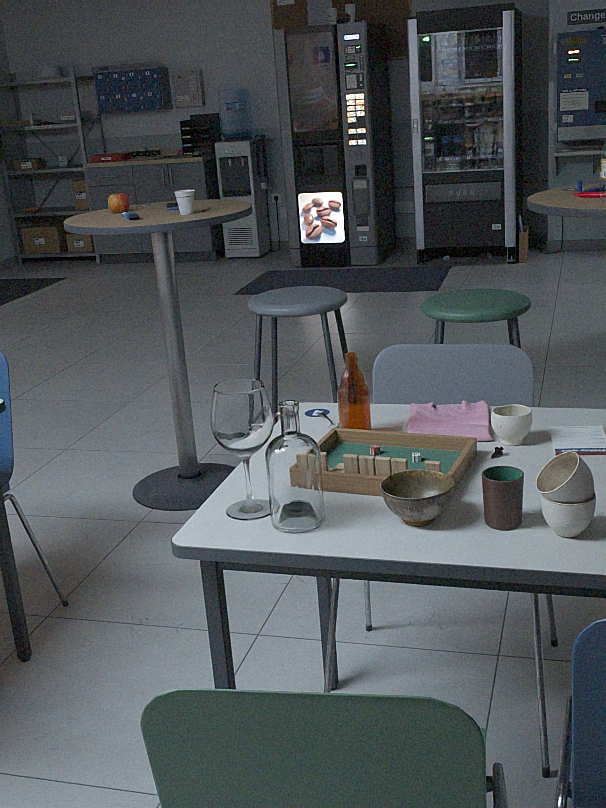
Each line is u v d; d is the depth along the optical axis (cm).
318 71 748.5
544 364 499.9
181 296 730.7
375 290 697.4
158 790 120.3
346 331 594.2
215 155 857.5
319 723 110.5
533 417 210.0
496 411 197.9
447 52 778.4
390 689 246.3
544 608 277.3
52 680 261.1
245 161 847.8
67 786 220.5
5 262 904.1
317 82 751.4
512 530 159.9
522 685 243.8
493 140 743.7
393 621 276.6
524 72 791.0
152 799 214.5
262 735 112.7
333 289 343.1
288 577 305.6
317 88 752.8
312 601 290.5
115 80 861.9
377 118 776.0
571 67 721.9
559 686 242.3
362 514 170.0
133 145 899.4
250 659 263.7
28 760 230.2
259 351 334.3
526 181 813.5
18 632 267.3
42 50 893.6
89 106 898.7
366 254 786.5
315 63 747.2
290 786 116.2
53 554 333.1
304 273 777.4
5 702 253.1
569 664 250.8
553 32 741.3
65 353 593.4
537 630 210.9
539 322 580.8
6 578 262.3
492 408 217.4
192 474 375.9
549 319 585.8
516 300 306.8
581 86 724.2
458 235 751.5
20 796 218.5
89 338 625.6
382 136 795.6
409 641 266.3
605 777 133.1
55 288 798.5
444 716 107.2
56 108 907.9
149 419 462.5
